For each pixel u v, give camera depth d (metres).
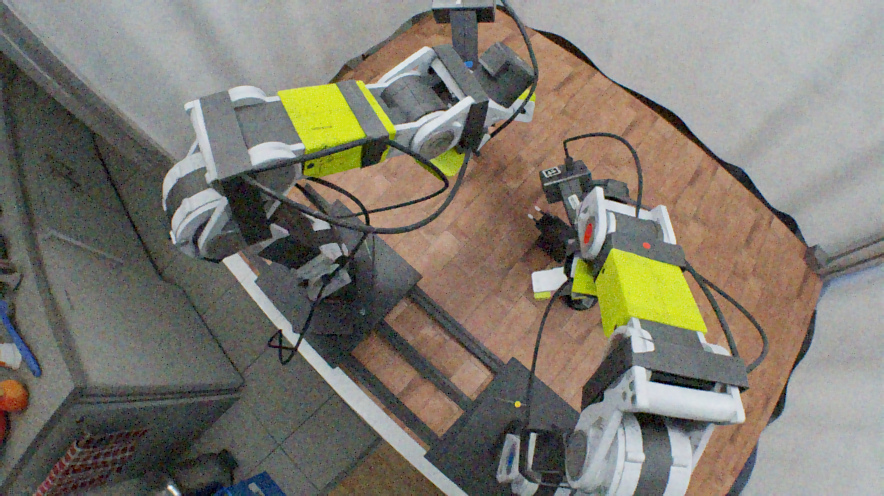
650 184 0.685
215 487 1.141
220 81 0.576
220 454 1.271
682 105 0.715
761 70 0.511
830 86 0.427
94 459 0.671
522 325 0.601
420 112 0.310
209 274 1.564
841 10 0.330
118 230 1.326
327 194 0.678
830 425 0.399
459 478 0.500
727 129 0.648
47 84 0.289
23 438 0.512
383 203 0.671
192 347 1.203
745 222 0.660
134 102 0.455
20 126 0.970
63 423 0.583
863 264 0.501
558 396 0.538
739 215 0.665
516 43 0.804
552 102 0.747
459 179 0.326
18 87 1.081
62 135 1.312
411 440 0.544
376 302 0.587
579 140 0.716
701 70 0.620
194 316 1.408
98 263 0.994
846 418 0.383
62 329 0.634
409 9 0.807
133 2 0.358
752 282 0.618
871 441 0.299
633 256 0.291
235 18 0.503
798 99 0.486
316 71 0.712
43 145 1.088
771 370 0.560
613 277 0.278
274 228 0.321
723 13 0.501
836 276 0.573
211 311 1.509
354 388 0.571
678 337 0.224
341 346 0.564
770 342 0.578
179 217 0.247
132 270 1.186
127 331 0.908
